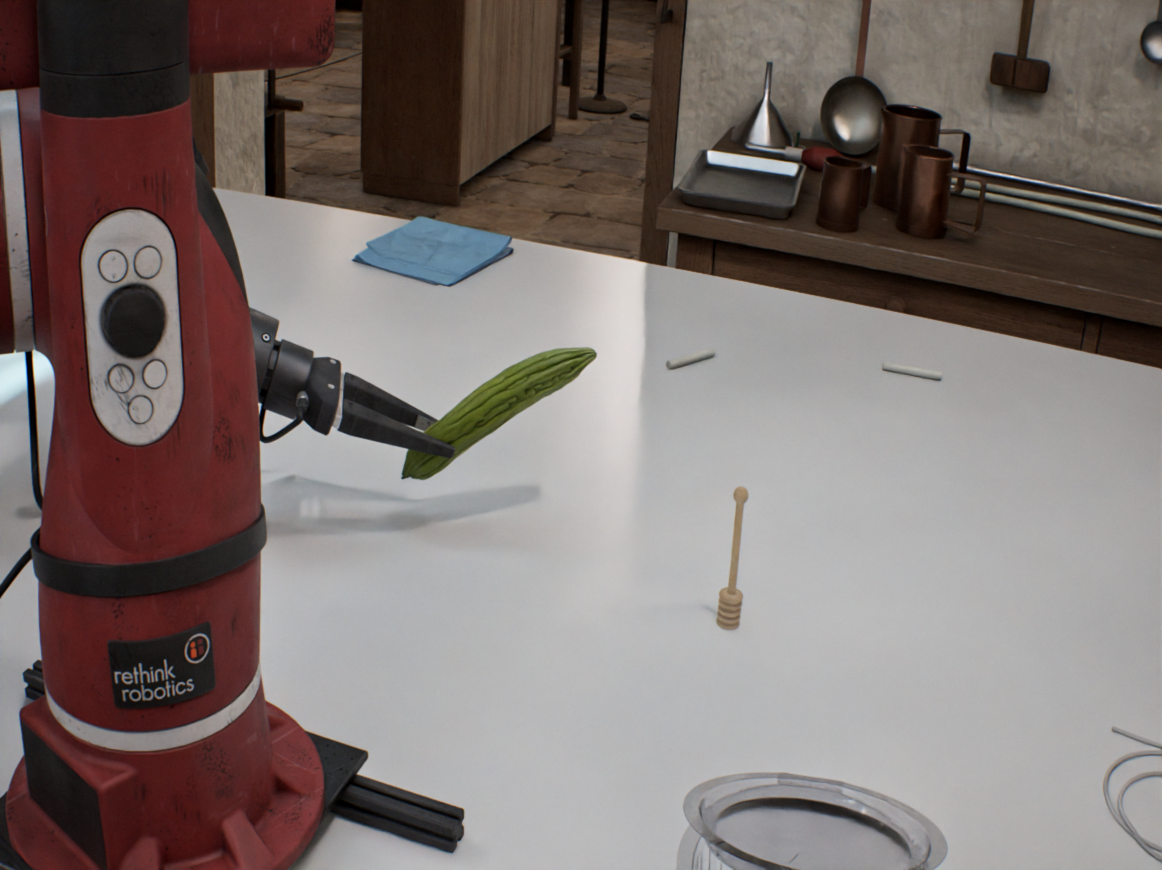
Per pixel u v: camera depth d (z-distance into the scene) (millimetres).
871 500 1308
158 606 702
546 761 929
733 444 1396
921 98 2461
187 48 655
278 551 1144
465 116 5029
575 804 892
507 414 1152
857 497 1312
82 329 658
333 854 829
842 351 1650
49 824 767
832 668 1052
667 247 2716
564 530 1214
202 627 721
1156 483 1389
